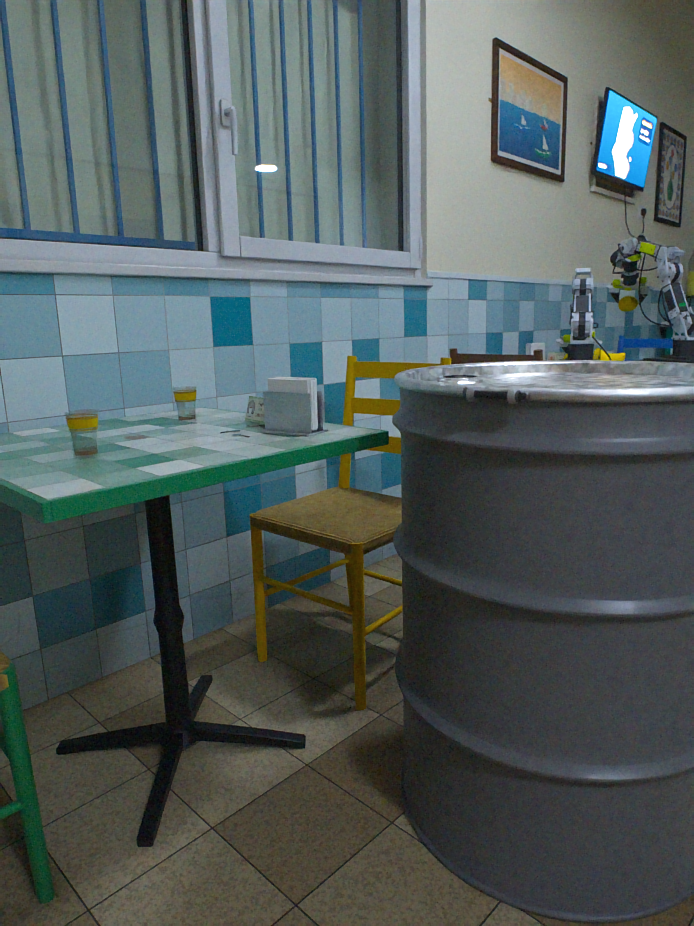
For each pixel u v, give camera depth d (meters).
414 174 2.447
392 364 1.877
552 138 3.122
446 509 0.996
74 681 1.721
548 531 0.894
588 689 0.928
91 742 1.447
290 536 1.653
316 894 1.079
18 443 1.279
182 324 1.815
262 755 1.439
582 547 0.884
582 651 0.917
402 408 1.113
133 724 1.563
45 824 1.246
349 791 1.321
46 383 1.566
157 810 1.239
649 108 3.950
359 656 1.569
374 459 2.495
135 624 1.833
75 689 1.722
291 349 2.118
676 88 4.230
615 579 0.886
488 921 1.020
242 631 2.032
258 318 2.004
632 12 3.612
